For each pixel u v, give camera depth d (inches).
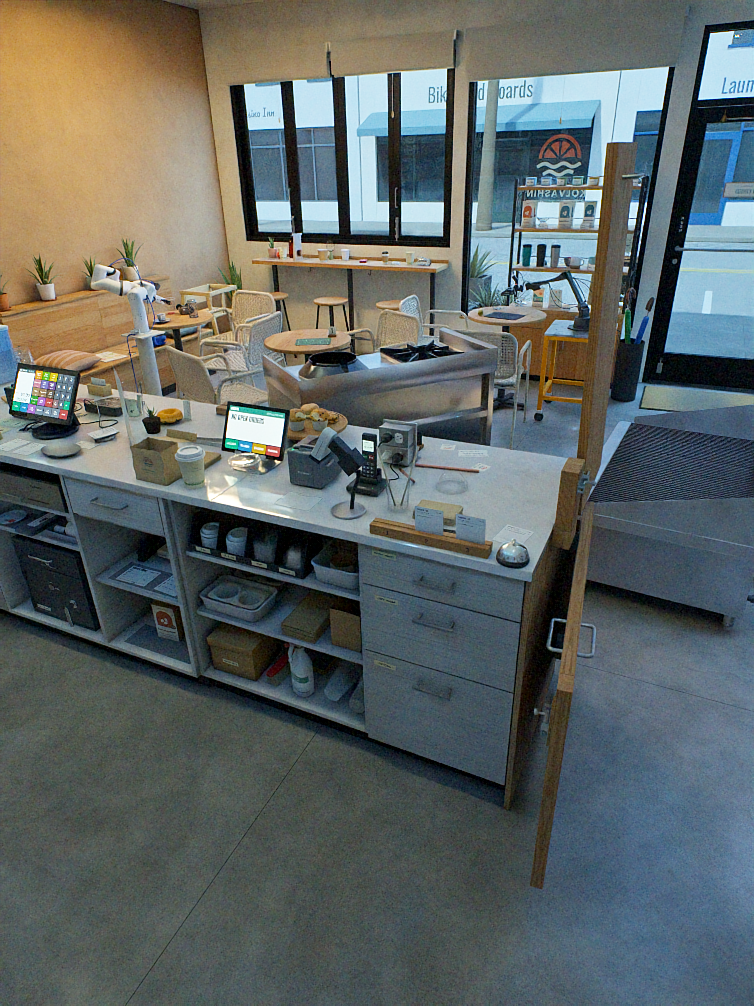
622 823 80.32
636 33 189.14
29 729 95.87
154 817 82.51
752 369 218.37
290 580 83.23
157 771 88.69
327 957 67.69
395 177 240.64
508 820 80.98
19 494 97.65
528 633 69.73
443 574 70.37
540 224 213.17
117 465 89.69
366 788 85.50
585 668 104.40
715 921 70.07
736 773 86.40
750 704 96.99
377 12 217.42
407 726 83.40
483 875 74.92
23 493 97.10
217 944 69.07
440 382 144.00
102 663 108.07
